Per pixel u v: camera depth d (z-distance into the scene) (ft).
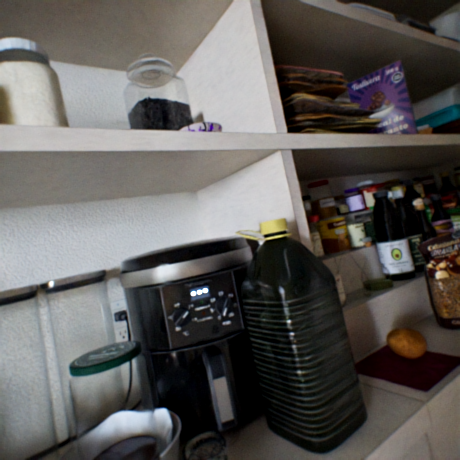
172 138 1.749
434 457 1.937
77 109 2.687
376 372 2.328
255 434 1.903
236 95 2.486
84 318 2.472
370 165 3.900
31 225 2.384
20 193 1.997
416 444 1.870
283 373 1.719
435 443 1.964
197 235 3.098
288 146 2.229
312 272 1.772
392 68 3.435
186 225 3.051
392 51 3.669
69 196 2.320
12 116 1.693
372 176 4.838
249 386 2.003
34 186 1.903
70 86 2.688
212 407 1.912
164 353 1.958
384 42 3.434
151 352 2.109
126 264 2.118
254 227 2.523
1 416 2.145
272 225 1.882
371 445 1.643
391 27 3.255
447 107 4.237
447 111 4.250
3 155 1.368
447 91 4.289
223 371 1.777
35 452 2.210
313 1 2.628
